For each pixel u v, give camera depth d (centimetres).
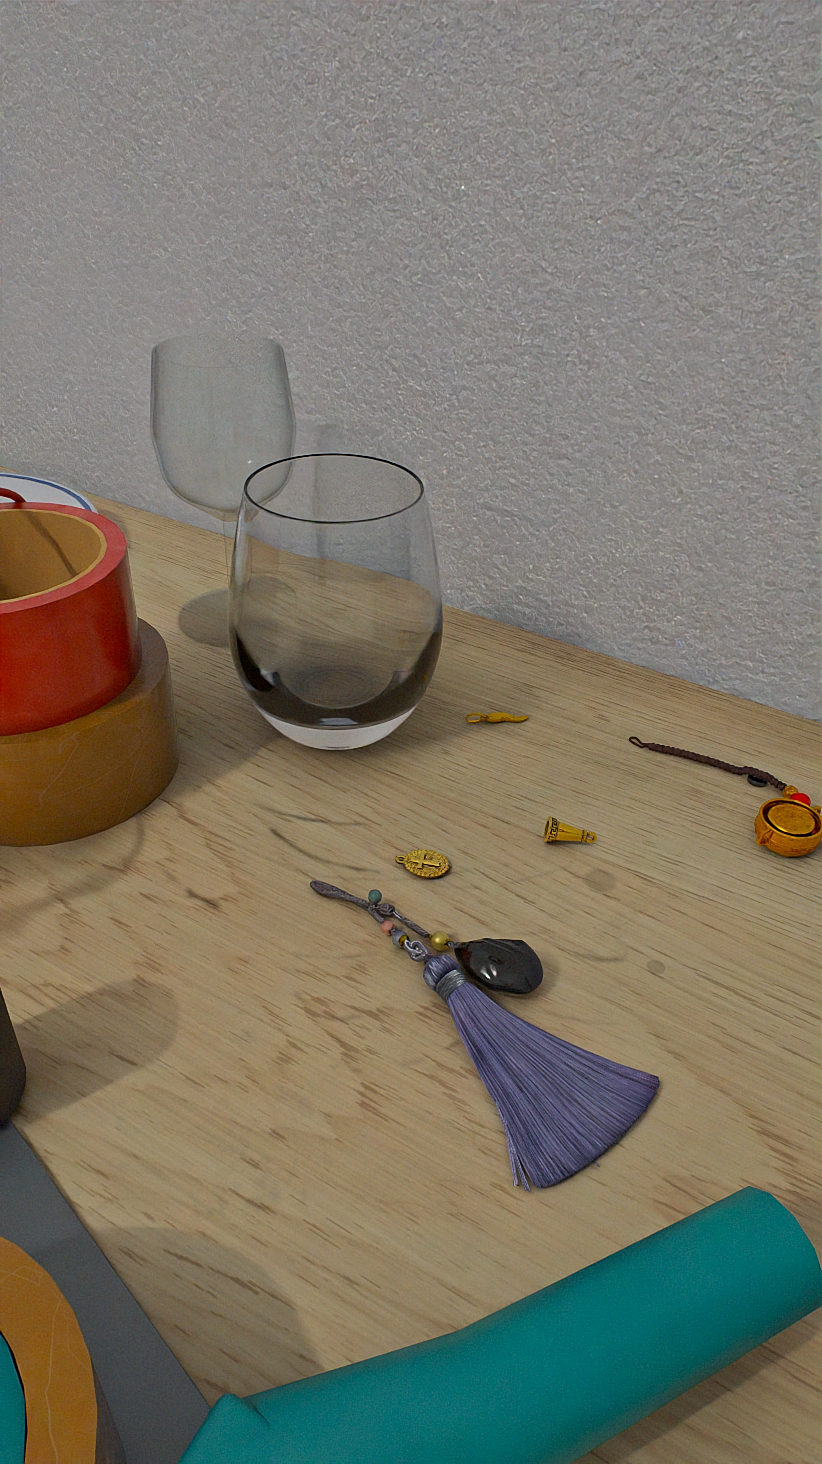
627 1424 20.2
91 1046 30.5
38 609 33.1
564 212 41.7
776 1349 24.0
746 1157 28.1
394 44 41.9
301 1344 23.8
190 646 49.6
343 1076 29.9
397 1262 25.5
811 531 42.9
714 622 47.4
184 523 61.3
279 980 32.8
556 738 44.2
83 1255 25.2
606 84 38.5
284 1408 19.3
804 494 42.3
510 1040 30.4
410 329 48.1
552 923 35.2
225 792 40.5
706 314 40.8
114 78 49.8
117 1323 23.9
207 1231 26.0
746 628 46.7
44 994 32.0
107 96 50.5
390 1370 19.8
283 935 34.4
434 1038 31.1
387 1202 26.8
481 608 54.2
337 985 32.7
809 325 39.0
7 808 36.4
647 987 33.0
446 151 43.0
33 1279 20.0
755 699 48.3
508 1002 32.3
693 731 45.0
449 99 41.9
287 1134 28.3
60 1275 24.8
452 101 41.8
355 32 42.5
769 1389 23.3
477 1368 19.7
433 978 31.8
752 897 36.5
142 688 37.8
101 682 36.3
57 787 36.3
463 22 40.1
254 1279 25.0
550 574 50.9
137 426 61.0
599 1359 20.0
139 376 58.9
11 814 36.6
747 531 44.4
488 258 44.4
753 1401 23.1
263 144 47.3
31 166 55.3
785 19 34.6
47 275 58.7
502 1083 29.3
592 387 44.8
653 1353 20.3
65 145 53.4
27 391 64.6
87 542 38.8
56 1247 25.3
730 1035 31.5
